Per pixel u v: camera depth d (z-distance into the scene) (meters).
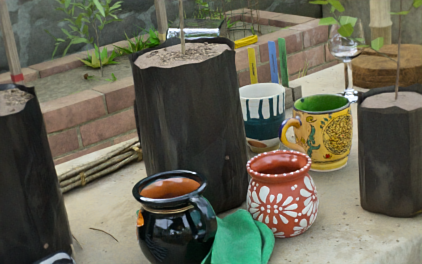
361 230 0.970
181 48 1.030
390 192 0.973
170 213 0.885
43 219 0.927
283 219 0.946
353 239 0.951
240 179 1.054
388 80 1.455
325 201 1.056
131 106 2.708
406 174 0.960
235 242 0.948
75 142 2.602
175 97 0.980
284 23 3.327
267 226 0.954
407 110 0.942
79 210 1.121
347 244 0.942
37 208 0.918
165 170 1.031
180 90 0.976
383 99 0.982
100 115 2.633
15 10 3.069
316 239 0.962
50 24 3.161
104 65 3.076
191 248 0.893
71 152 2.603
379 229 0.968
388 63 1.483
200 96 0.984
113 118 2.670
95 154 1.322
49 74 3.046
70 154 2.600
